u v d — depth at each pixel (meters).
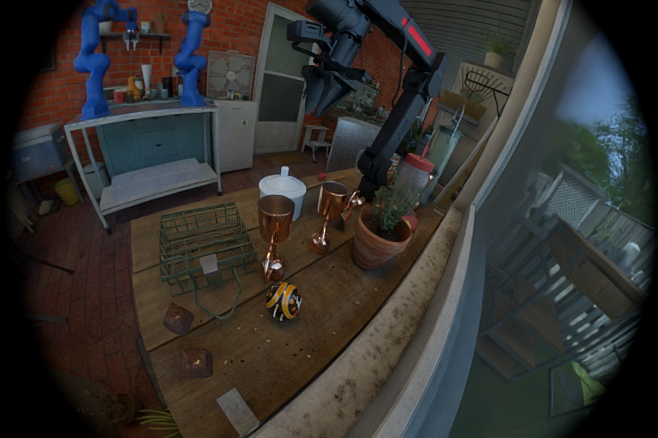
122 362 0.440
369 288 0.293
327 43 0.230
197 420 0.098
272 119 2.528
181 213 0.260
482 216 0.453
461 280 0.233
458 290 0.216
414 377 0.120
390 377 0.153
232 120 1.684
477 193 0.536
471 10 1.171
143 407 0.349
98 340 0.441
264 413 0.125
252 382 0.147
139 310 0.156
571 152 0.119
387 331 0.206
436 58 0.332
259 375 0.155
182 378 0.124
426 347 0.145
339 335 0.218
